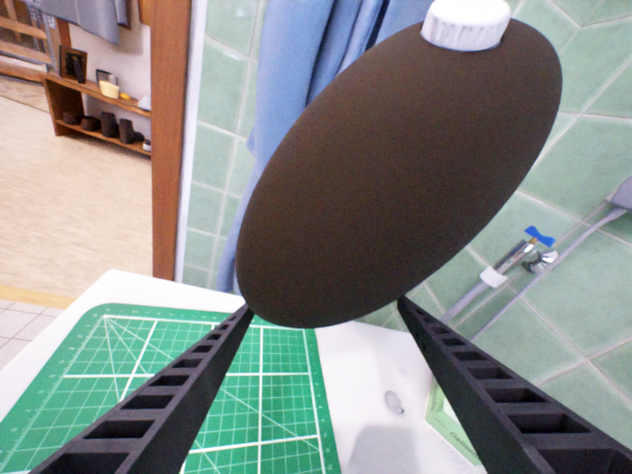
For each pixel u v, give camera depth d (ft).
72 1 4.839
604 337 1.018
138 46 5.876
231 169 1.887
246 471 0.508
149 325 0.668
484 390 0.210
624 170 1.108
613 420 0.933
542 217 1.377
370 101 0.181
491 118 0.182
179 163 1.814
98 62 6.014
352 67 0.206
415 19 1.119
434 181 0.191
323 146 0.190
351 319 0.417
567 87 1.452
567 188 1.302
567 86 1.453
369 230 0.206
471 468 0.716
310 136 0.197
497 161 0.206
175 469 0.207
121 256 3.950
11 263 3.187
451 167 0.189
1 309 2.746
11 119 5.830
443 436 0.742
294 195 0.203
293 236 0.214
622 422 0.912
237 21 1.373
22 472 0.399
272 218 0.218
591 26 1.429
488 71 0.175
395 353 0.970
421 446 0.708
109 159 6.129
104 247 3.959
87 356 0.558
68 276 3.347
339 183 0.188
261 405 0.619
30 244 3.499
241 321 0.379
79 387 0.510
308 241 0.213
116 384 0.538
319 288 0.254
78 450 0.177
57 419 0.461
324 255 0.220
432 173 0.187
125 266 3.830
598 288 1.077
